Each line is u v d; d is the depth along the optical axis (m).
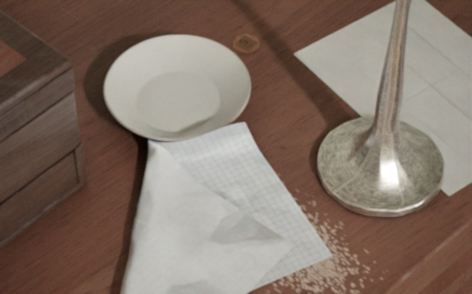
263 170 0.861
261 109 0.903
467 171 0.862
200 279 0.798
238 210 0.836
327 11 0.976
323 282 0.797
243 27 0.963
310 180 0.857
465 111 0.901
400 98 0.802
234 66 0.903
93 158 0.870
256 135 0.885
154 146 0.855
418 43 0.951
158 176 0.845
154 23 0.966
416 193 0.836
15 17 0.971
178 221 0.828
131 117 0.876
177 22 0.967
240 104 0.875
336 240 0.820
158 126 0.880
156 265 0.795
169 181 0.847
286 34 0.958
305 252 0.813
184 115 0.888
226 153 0.871
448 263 0.886
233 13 0.974
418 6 0.980
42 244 0.818
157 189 0.837
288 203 0.841
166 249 0.808
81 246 0.817
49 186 0.820
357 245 0.818
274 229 0.826
